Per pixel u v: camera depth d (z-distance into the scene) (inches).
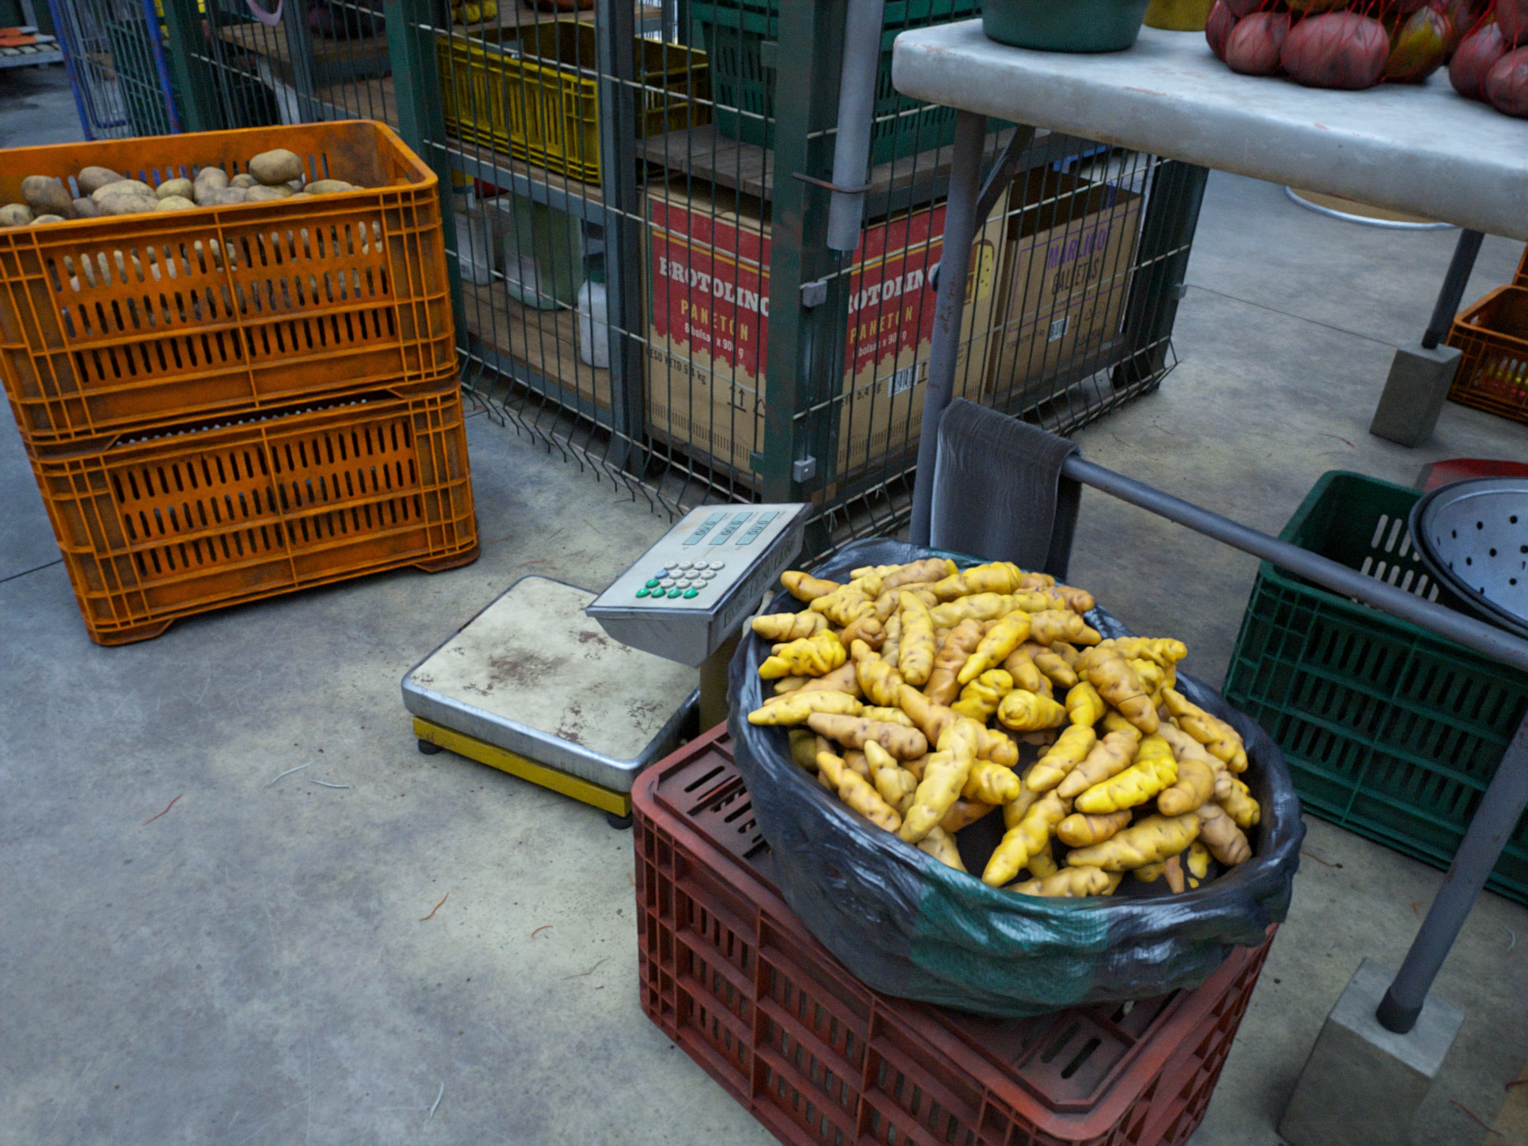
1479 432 101.34
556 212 98.60
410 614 75.66
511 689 62.95
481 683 63.29
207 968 53.42
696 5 73.87
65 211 69.69
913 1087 40.10
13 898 56.31
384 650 72.57
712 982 47.56
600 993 52.95
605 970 53.95
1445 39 35.32
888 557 46.27
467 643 66.08
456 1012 51.94
